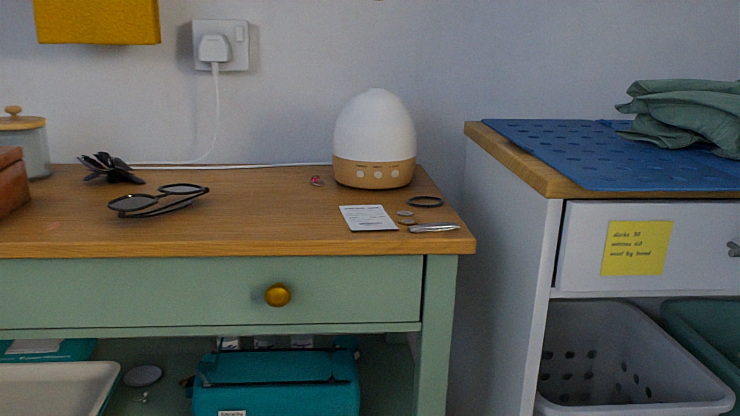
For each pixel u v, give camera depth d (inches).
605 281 30.36
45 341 43.19
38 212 32.06
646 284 30.59
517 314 33.86
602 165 30.88
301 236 29.45
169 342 46.22
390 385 41.49
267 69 42.54
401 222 31.39
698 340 42.77
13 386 39.60
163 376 41.96
